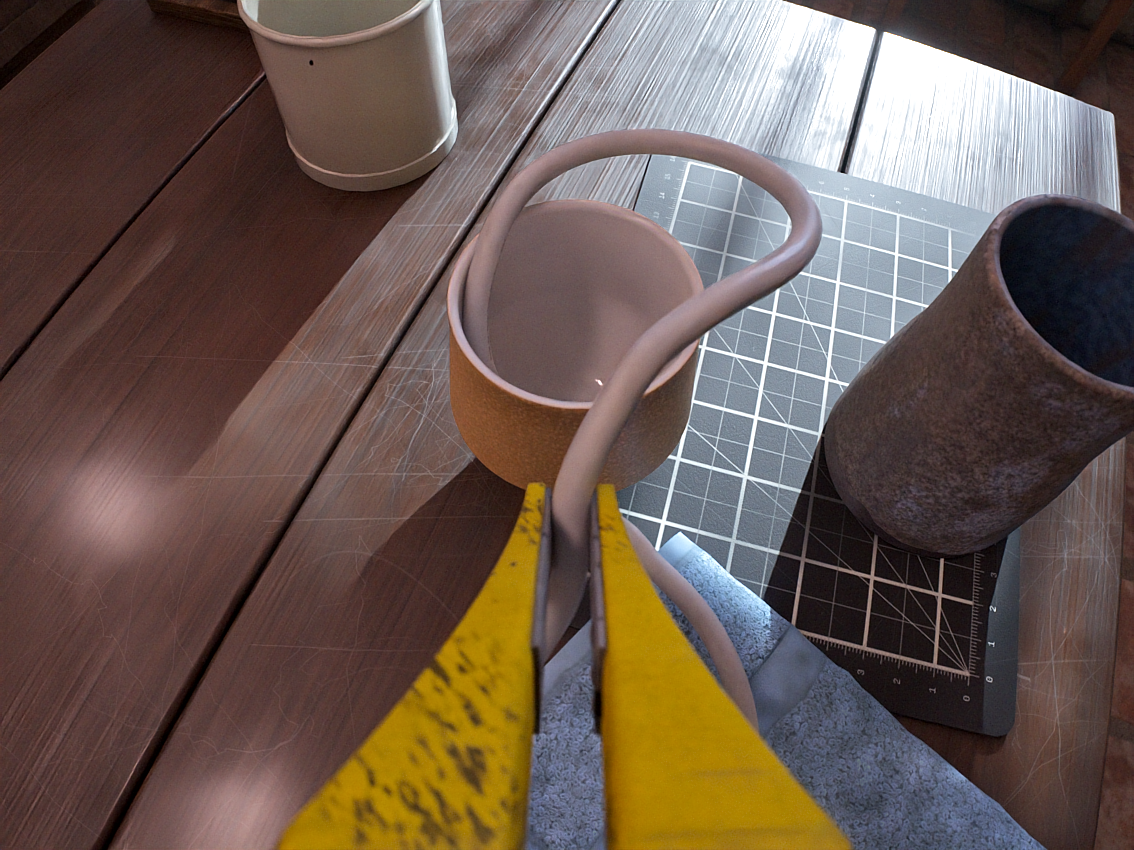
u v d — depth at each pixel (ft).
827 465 0.859
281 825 0.677
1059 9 6.549
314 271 0.994
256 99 1.162
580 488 0.440
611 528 0.418
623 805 0.238
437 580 0.800
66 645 0.747
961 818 0.642
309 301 0.970
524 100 1.171
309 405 0.897
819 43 1.280
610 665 0.308
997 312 0.550
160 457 0.857
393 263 1.004
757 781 0.244
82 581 0.781
